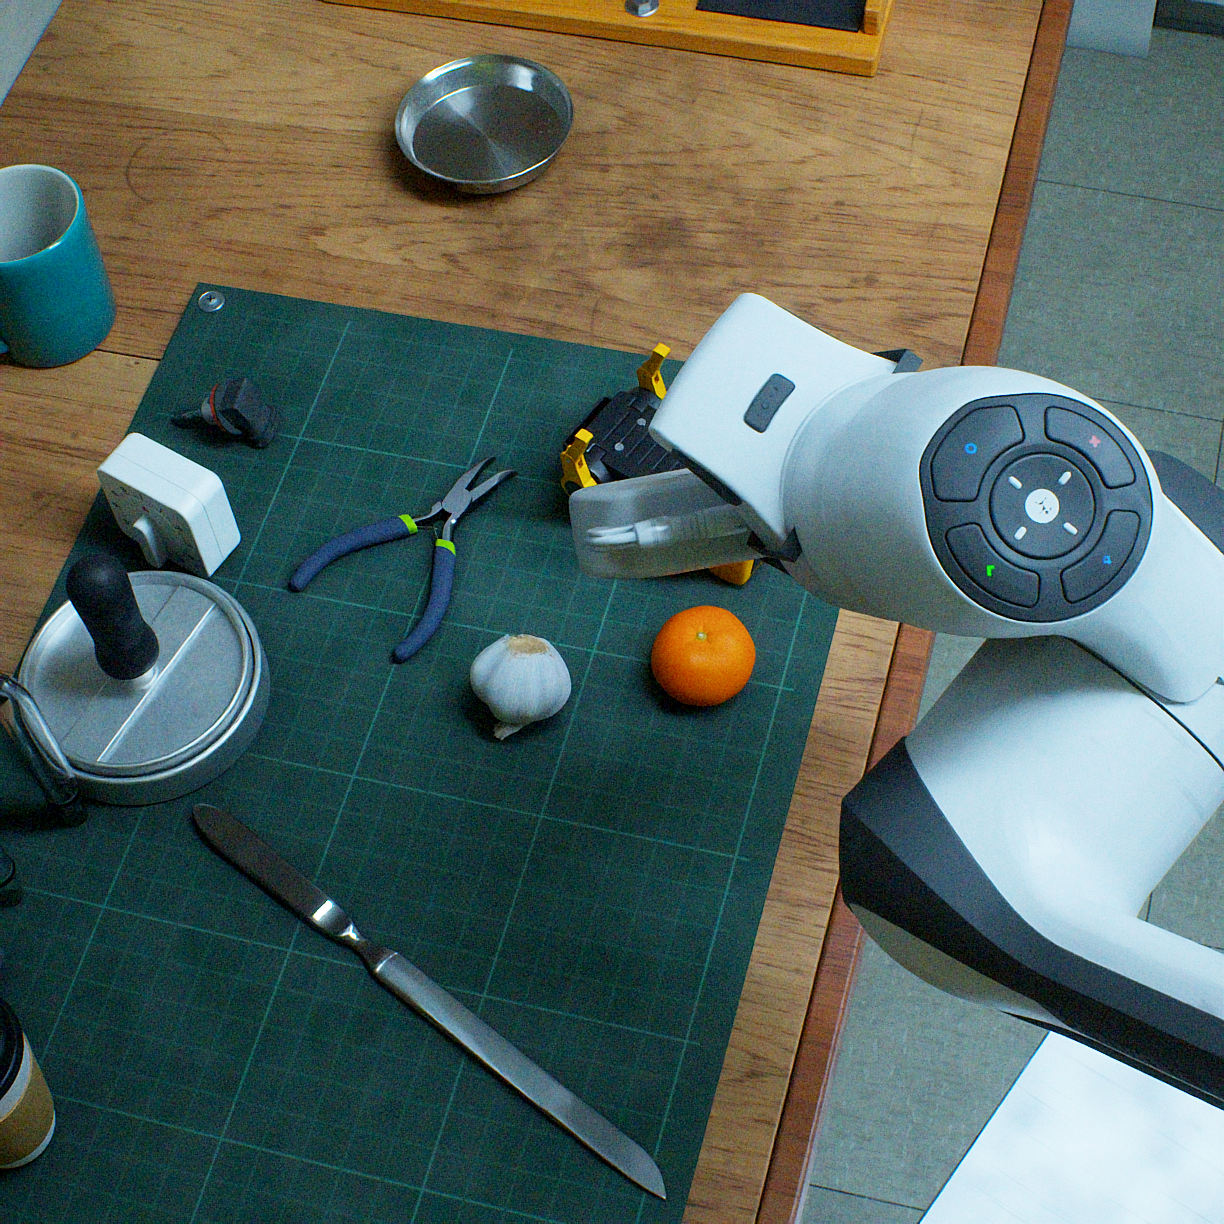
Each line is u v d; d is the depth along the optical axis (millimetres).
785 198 1349
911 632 1181
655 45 1424
